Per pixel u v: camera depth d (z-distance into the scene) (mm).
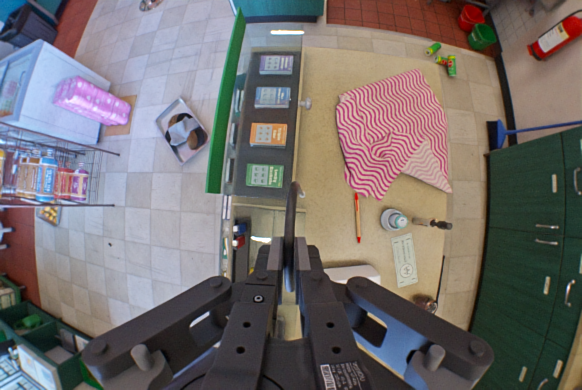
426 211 574
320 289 79
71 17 1917
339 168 600
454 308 1372
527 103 1187
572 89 788
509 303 982
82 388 1129
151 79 1685
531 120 1166
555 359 563
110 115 1449
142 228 1587
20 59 950
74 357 1191
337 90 616
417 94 597
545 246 807
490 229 1294
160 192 1596
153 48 1716
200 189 1573
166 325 57
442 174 573
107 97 1374
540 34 939
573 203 663
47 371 949
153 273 1555
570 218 673
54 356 1309
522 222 1002
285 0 1372
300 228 595
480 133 1454
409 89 600
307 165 606
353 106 592
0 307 1283
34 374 957
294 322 576
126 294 1560
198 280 1526
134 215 1601
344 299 79
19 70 1070
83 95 1149
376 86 607
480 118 1462
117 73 1732
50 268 1649
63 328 1496
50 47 971
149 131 1643
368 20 1587
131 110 1670
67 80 1087
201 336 73
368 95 607
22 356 978
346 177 593
